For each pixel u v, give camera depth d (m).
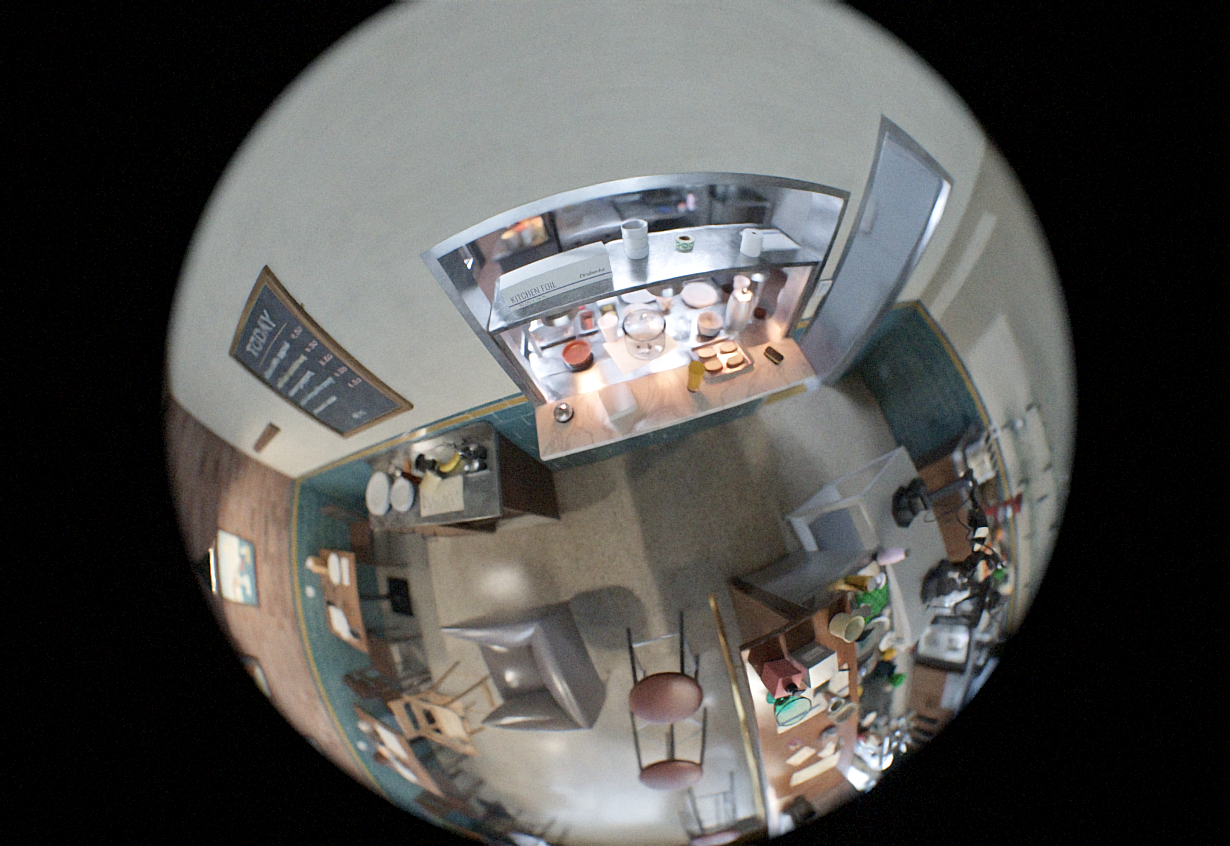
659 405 1.048
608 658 1.247
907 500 0.633
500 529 1.677
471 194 0.375
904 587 0.492
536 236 2.058
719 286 1.413
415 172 0.276
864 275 1.143
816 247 0.709
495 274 3.570
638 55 0.180
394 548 1.732
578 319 1.317
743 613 1.068
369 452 1.058
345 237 0.293
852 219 0.537
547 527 1.767
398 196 0.299
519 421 1.195
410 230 0.378
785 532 1.502
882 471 0.800
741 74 0.200
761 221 2.624
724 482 1.759
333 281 0.354
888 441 1.600
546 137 0.320
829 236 0.620
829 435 1.765
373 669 0.777
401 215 0.338
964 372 0.711
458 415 1.023
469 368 0.814
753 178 0.449
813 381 2.016
